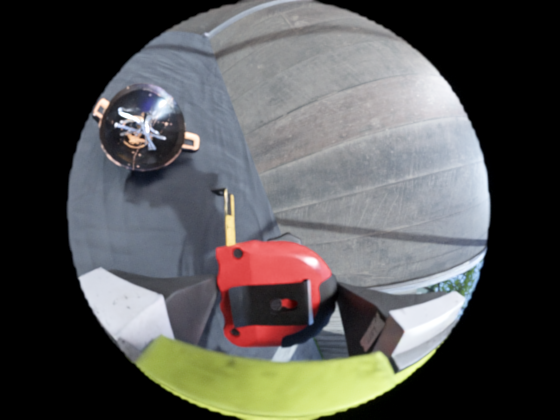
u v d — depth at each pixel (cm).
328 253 51.5
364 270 48.3
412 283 41.3
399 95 30.1
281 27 33.4
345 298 8.1
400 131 33.3
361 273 49.0
